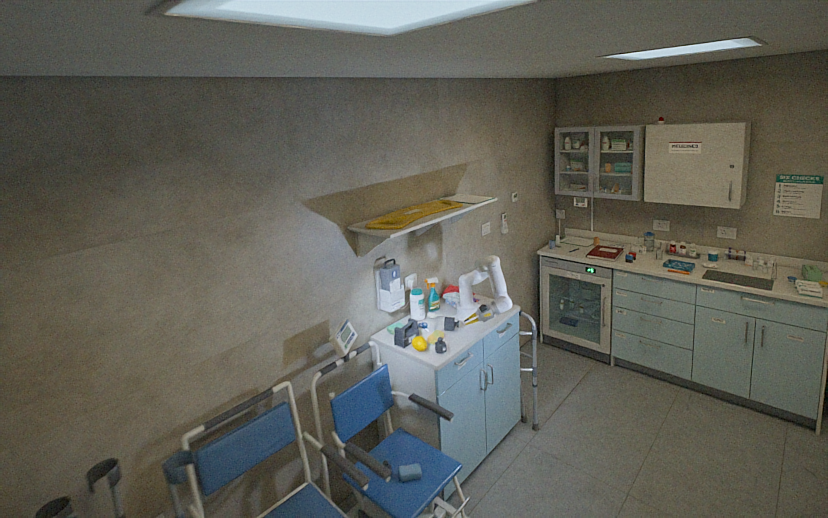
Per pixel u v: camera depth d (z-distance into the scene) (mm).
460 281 2717
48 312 1514
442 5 862
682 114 3500
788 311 2797
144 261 1720
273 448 2005
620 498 2464
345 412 2169
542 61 2268
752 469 2589
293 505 1925
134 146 1665
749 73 3175
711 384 3168
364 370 2628
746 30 1603
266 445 1986
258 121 2020
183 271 1829
